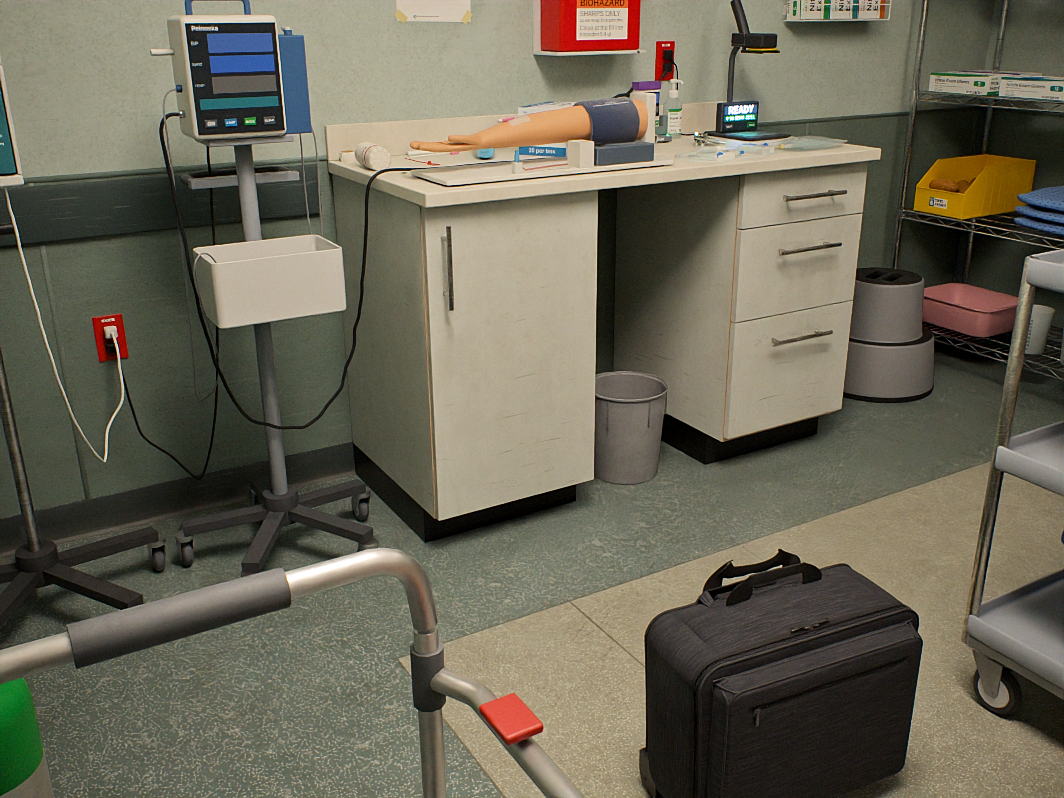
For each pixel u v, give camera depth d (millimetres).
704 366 2953
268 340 2345
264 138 2141
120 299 2511
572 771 1816
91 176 2391
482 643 2186
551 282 2448
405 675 2082
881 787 1774
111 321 2511
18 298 2393
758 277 2793
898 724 1688
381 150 2469
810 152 2766
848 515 2730
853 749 1657
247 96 2081
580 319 2526
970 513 2737
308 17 2536
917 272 4029
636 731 1916
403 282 2398
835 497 2831
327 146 2646
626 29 2863
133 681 2068
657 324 3114
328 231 2732
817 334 2928
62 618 2285
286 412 2829
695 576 2440
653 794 1738
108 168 2407
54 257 2406
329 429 2914
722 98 3273
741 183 2675
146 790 1777
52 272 2413
